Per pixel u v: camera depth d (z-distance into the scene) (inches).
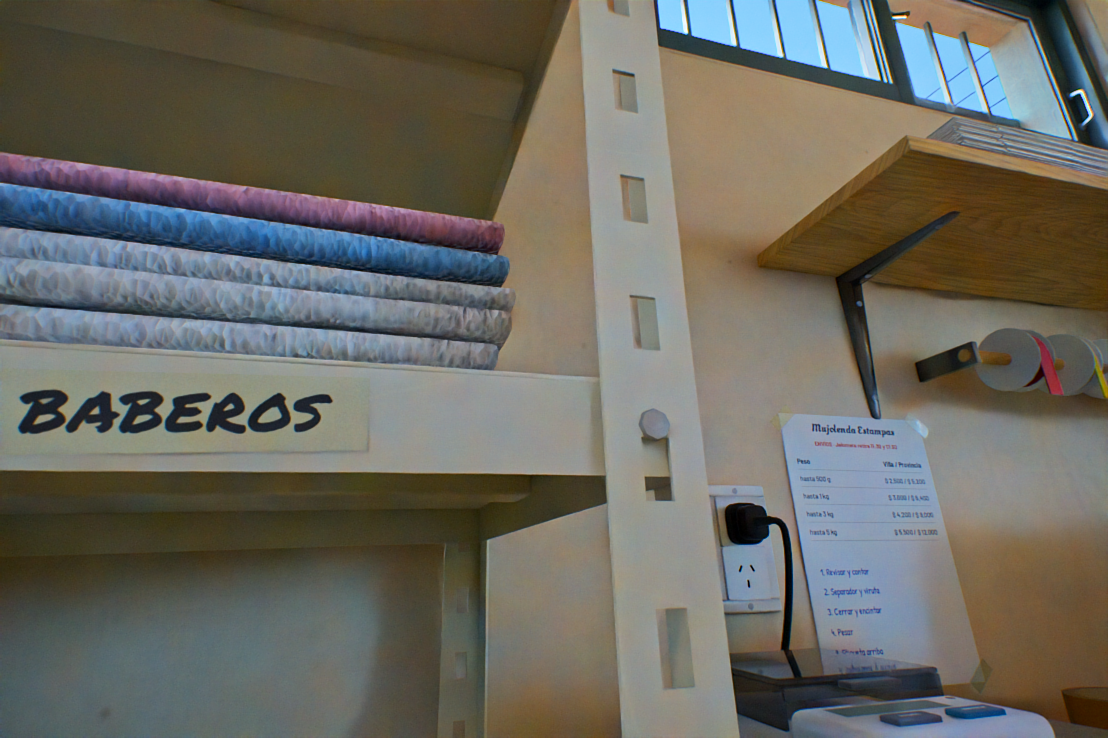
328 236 8.66
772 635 24.64
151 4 15.31
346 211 8.85
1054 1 53.41
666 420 7.51
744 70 36.07
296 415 6.37
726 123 34.11
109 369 6.02
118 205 7.88
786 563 21.46
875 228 27.81
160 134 20.41
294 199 8.65
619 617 6.59
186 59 17.56
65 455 5.68
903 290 33.75
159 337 7.60
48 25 15.79
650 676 6.49
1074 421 34.20
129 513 18.69
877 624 26.13
